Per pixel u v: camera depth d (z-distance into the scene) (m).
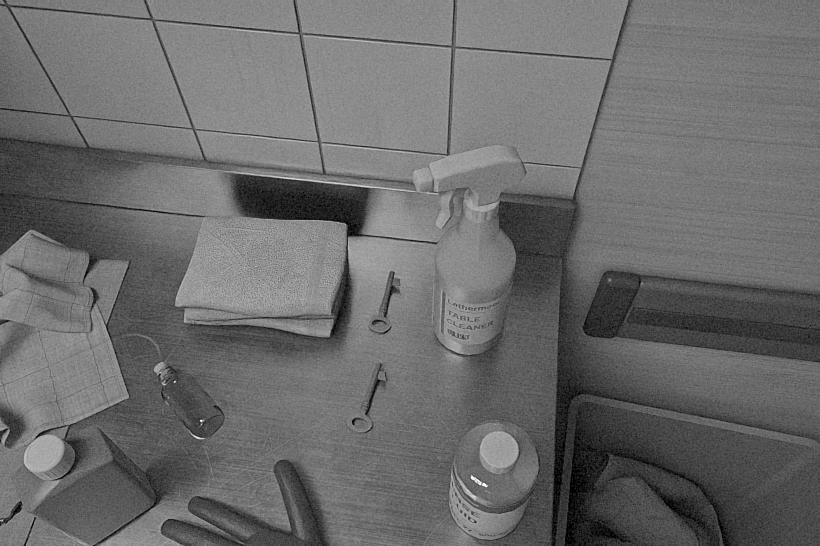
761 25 0.633
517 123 0.760
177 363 0.847
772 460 1.209
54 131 0.889
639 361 1.163
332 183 0.866
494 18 0.657
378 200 0.879
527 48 0.679
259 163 0.880
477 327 0.787
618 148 0.779
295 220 0.873
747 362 1.114
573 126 0.752
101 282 0.909
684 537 1.156
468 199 0.664
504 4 0.644
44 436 0.617
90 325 0.869
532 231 0.885
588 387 1.269
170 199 0.944
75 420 0.808
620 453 1.317
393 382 0.828
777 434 1.155
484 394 0.818
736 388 1.189
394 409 0.810
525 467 0.622
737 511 1.387
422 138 0.801
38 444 0.613
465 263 0.710
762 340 1.015
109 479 0.662
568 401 1.330
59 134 0.892
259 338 0.863
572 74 0.697
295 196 0.898
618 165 0.800
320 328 0.849
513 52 0.689
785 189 0.794
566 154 0.788
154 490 0.765
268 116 0.809
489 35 0.673
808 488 1.152
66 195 0.973
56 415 0.805
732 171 0.783
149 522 0.747
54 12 0.733
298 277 0.827
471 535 0.724
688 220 0.860
